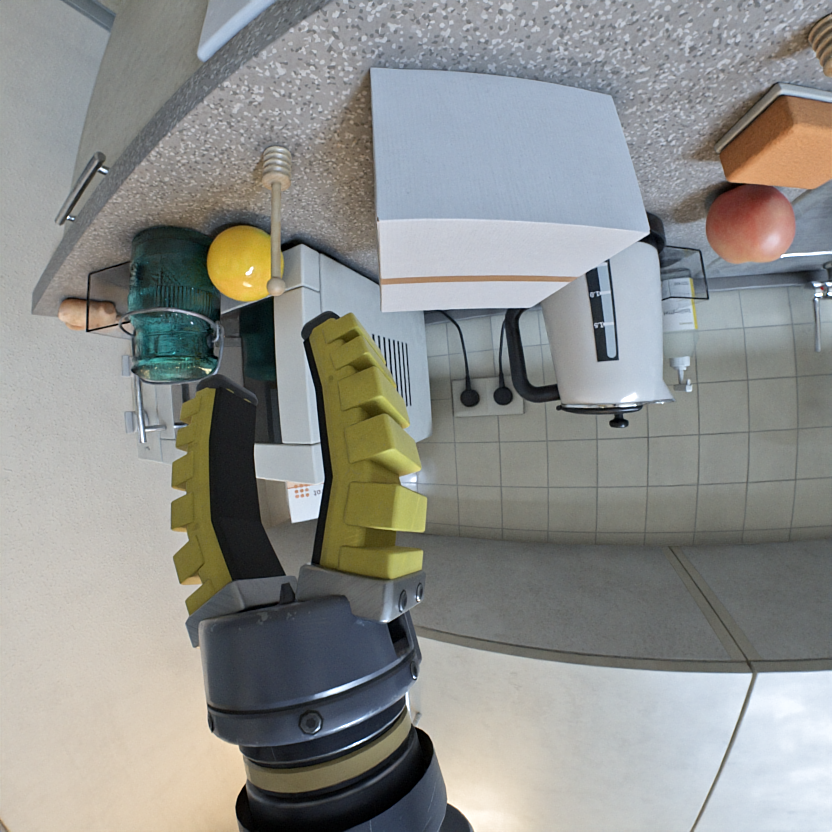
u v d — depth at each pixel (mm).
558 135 138
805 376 397
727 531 463
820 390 385
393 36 113
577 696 302
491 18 104
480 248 164
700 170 197
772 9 70
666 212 269
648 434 529
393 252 164
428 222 134
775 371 422
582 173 139
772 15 73
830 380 375
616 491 557
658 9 87
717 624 298
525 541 636
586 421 579
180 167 180
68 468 485
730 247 218
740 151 145
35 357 440
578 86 139
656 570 448
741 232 201
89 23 417
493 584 499
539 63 127
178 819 474
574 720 302
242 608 62
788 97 103
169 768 508
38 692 348
